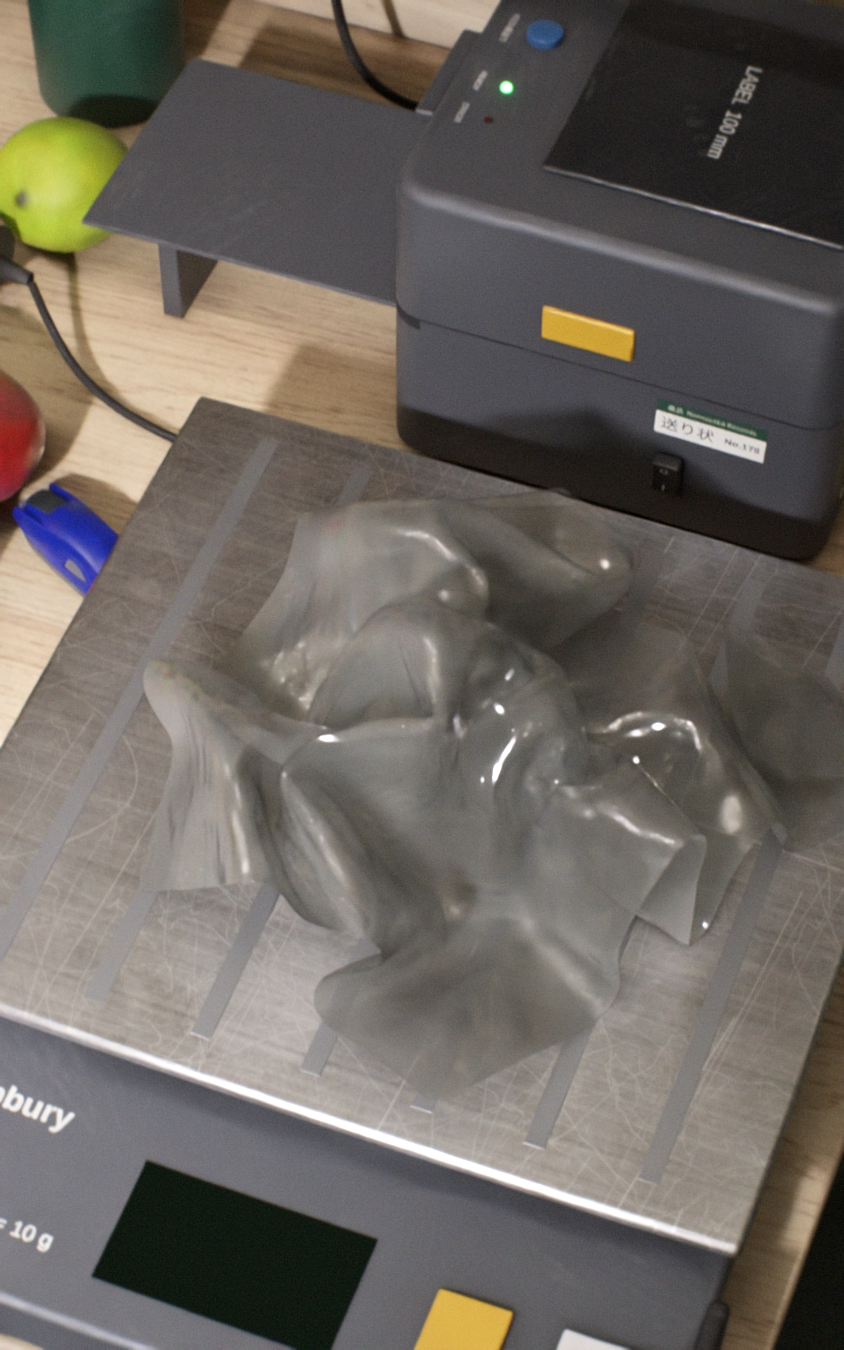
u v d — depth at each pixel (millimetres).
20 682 1206
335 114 1331
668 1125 997
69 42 1370
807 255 1132
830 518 1232
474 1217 1006
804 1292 2005
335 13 1366
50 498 1240
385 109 1333
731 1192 981
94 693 1109
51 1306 982
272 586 1142
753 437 1186
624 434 1216
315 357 1320
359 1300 986
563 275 1154
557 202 1148
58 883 1056
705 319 1144
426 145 1168
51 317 1304
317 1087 1005
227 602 1137
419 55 1451
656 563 1150
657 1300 986
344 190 1299
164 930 1044
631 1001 1028
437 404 1245
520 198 1149
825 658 1122
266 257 1272
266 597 1138
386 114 1331
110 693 1109
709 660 1121
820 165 1160
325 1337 976
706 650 1124
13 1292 985
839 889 1057
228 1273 991
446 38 1447
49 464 1280
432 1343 972
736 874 1061
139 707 1105
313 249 1275
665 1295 988
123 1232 1000
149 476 1275
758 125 1174
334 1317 981
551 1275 992
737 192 1149
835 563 1249
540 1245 999
